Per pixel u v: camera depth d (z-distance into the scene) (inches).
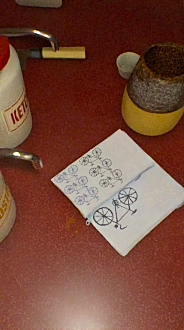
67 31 31.71
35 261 21.09
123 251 21.25
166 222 22.80
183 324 19.81
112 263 21.26
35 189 23.53
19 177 23.94
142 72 21.69
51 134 25.92
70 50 29.34
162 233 22.41
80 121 26.68
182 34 32.22
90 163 24.07
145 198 23.18
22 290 20.24
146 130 25.03
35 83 28.40
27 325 19.37
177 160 25.31
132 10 33.59
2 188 18.21
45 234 21.97
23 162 24.56
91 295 20.28
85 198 22.58
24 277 20.60
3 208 18.96
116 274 20.95
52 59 29.87
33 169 24.32
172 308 20.19
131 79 23.24
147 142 25.99
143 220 22.34
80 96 27.96
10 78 19.62
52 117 26.74
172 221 22.86
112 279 20.79
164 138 26.26
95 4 33.76
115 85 28.75
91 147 25.51
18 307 19.79
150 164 24.27
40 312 19.71
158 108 22.76
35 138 25.66
